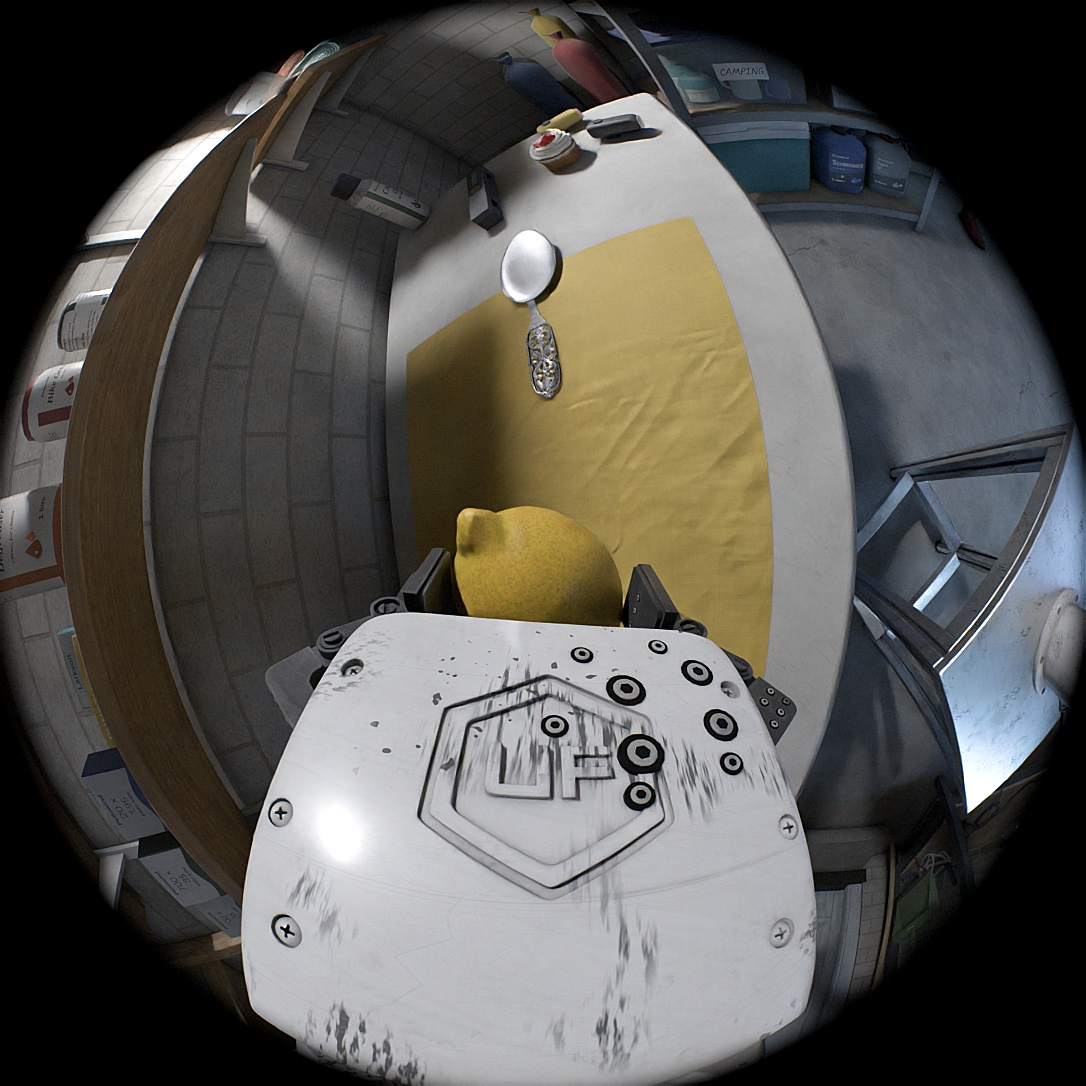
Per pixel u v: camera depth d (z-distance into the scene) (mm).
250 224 201
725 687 64
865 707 593
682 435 239
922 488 388
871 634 522
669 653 71
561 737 50
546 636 74
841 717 647
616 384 263
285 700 66
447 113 315
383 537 535
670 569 262
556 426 305
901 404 445
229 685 294
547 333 290
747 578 224
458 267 350
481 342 343
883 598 298
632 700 57
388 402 474
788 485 196
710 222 168
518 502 344
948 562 349
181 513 251
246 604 334
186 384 227
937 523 376
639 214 202
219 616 297
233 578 320
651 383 245
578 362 279
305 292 351
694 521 245
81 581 54
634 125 134
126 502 137
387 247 462
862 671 610
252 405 326
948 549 364
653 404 248
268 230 238
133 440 141
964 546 298
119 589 111
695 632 102
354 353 460
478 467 371
